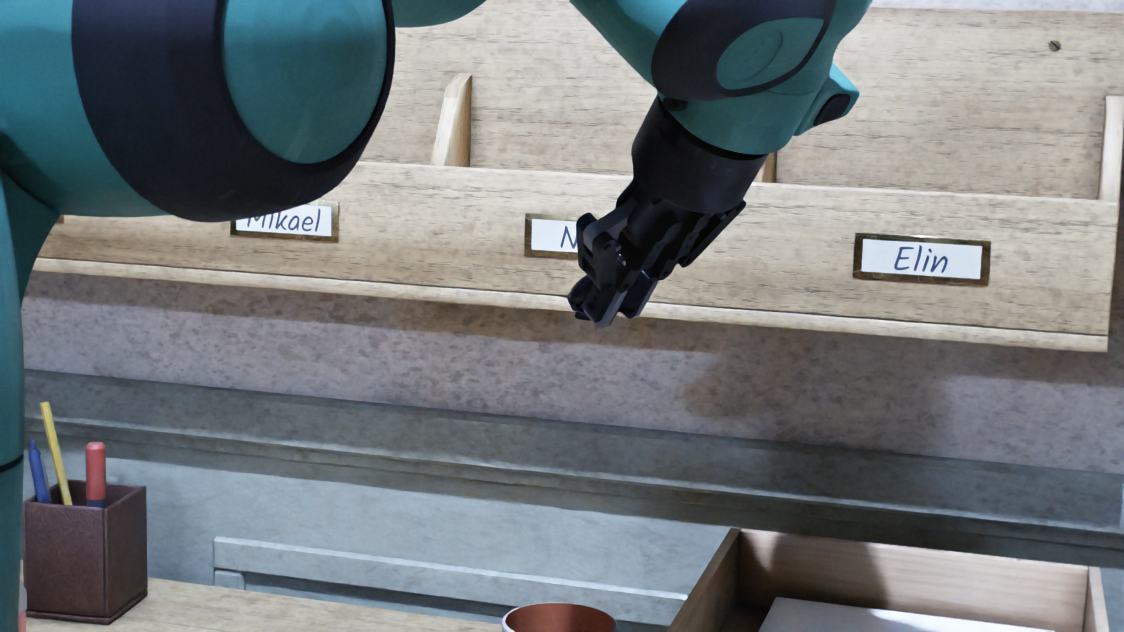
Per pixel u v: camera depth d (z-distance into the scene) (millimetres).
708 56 783
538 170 1287
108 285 1429
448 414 1340
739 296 1182
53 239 1339
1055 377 1209
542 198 1213
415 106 1309
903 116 1200
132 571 1344
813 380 1262
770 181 1214
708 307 1190
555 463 1316
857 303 1158
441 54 1296
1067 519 1207
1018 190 1185
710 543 1306
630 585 1331
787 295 1172
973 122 1187
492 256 1232
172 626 1309
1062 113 1168
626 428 1305
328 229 1265
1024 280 1123
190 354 1416
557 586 1343
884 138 1207
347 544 1400
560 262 1217
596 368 1311
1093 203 1102
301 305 1378
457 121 1266
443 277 1246
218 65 423
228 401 1394
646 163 949
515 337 1327
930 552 1156
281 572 1415
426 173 1237
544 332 1319
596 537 1333
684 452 1284
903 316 1150
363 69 458
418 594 1382
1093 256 1107
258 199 450
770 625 1121
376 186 1250
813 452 1255
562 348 1317
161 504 1447
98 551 1297
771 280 1173
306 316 1378
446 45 1293
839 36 869
